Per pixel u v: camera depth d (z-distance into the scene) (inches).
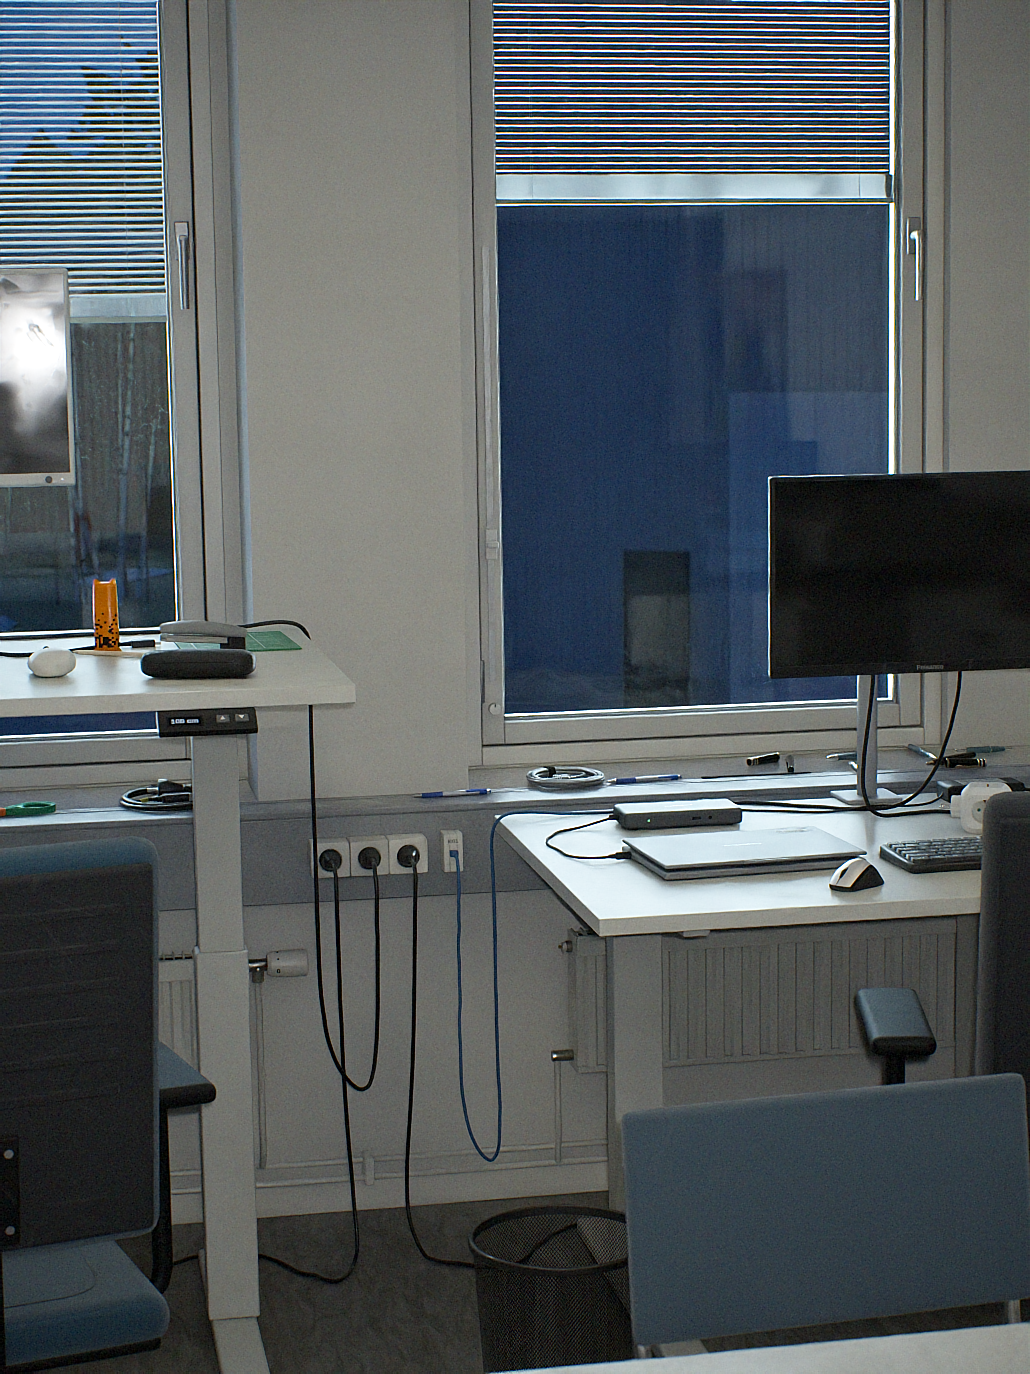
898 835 157.81
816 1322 93.00
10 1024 102.39
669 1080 179.57
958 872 146.54
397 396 169.48
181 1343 152.73
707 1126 92.09
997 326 184.63
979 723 188.45
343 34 165.65
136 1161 106.29
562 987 177.15
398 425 169.75
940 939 178.10
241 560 177.42
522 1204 176.78
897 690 189.30
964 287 183.76
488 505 180.81
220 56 172.77
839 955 176.71
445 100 167.48
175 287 174.72
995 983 112.41
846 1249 93.31
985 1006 113.26
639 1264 91.32
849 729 188.68
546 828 161.99
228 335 175.37
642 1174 91.41
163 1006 168.14
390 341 168.90
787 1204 92.78
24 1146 103.94
